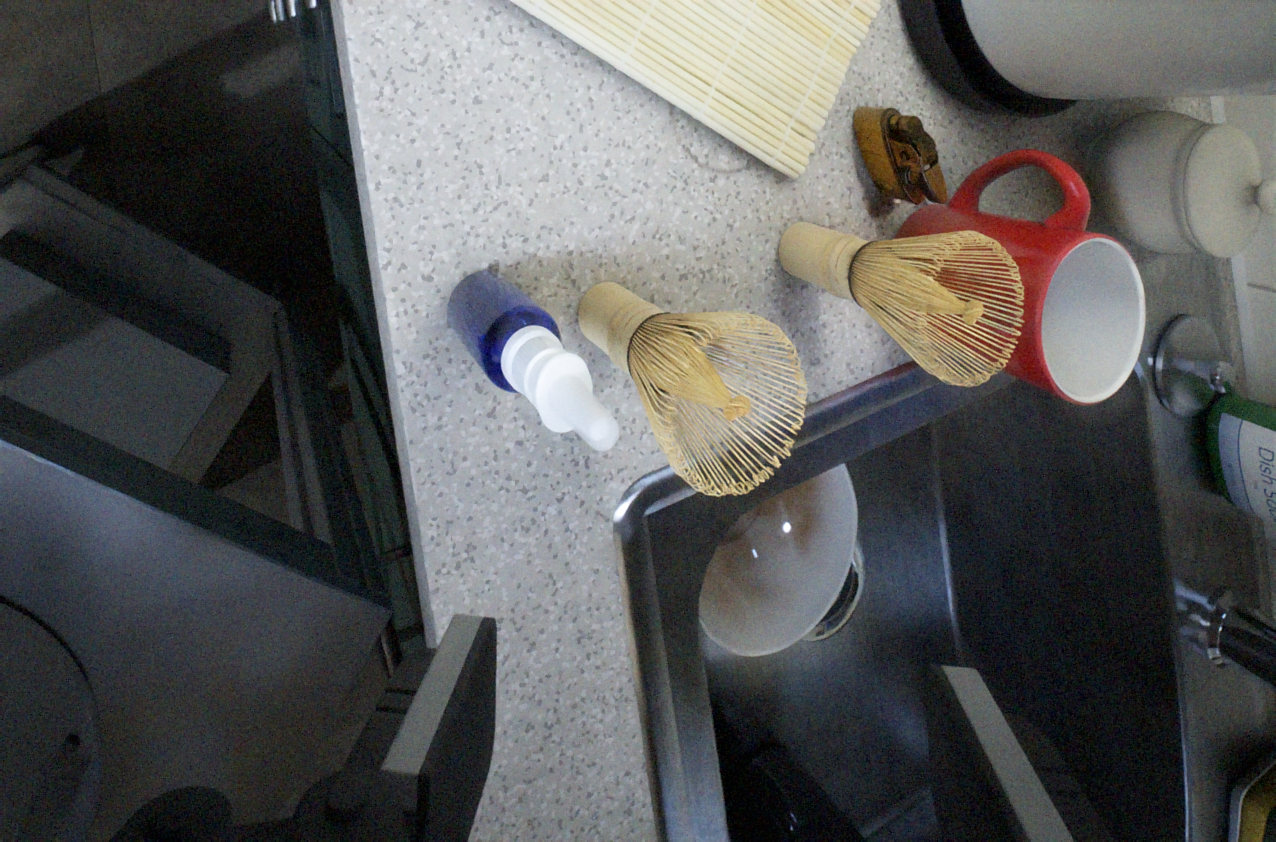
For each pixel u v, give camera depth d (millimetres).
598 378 375
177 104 1131
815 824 544
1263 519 524
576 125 377
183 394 892
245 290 1025
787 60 413
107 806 436
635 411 381
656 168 392
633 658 373
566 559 364
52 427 470
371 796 92
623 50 378
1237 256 567
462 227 353
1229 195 447
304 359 896
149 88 1118
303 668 478
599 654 368
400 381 339
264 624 471
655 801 373
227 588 465
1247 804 532
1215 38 339
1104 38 377
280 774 470
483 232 357
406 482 359
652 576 377
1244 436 519
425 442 342
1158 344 530
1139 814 559
